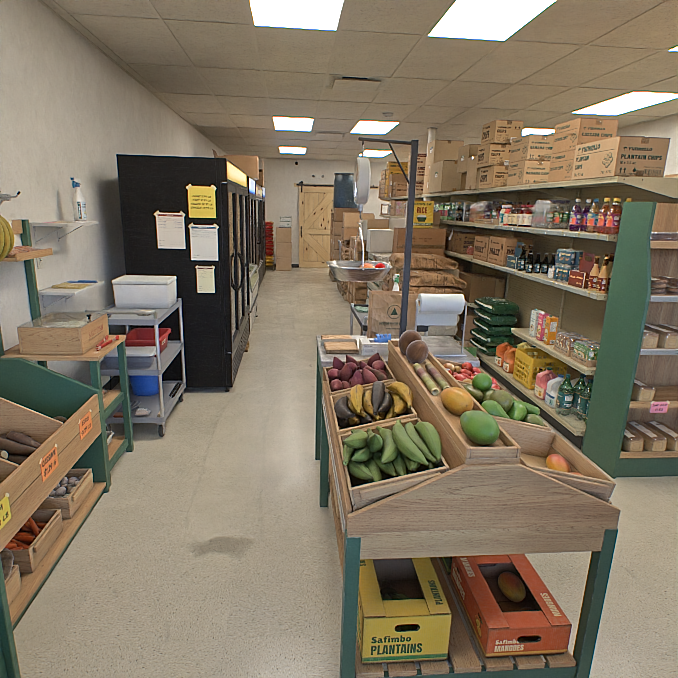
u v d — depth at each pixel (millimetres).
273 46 3960
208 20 3443
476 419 1532
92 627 1984
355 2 3071
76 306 3757
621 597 2220
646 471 3244
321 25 3453
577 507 1534
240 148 11139
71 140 3660
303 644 1935
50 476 2207
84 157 3892
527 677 1705
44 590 2165
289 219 12873
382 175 10835
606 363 3288
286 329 6893
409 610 1649
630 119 6521
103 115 4281
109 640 1928
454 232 6447
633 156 3121
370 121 7169
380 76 4764
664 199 3351
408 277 2583
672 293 3008
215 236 4119
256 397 4416
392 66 4421
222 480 3070
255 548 2469
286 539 2543
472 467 1465
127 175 3943
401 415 2006
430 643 1663
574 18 3227
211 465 3243
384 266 2480
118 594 2155
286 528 2629
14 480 1919
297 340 6341
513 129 4922
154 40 3901
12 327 2894
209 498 2878
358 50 4001
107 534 2541
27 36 3046
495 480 1484
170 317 4261
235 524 2650
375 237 7343
